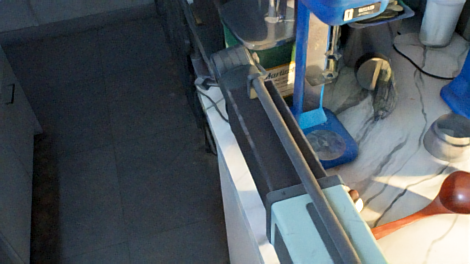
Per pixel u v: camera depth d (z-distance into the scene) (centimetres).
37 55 295.2
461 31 129.0
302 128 103.2
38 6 294.3
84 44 301.2
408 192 91.8
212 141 206.0
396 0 116.2
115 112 251.0
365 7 69.9
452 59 121.6
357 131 104.7
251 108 65.7
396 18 110.2
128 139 235.4
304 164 52.8
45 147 234.8
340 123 103.9
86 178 218.2
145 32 307.3
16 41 304.8
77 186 215.0
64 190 213.8
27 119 219.2
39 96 264.9
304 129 103.1
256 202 92.2
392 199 90.8
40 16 299.1
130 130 240.1
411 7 140.7
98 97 261.1
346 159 96.7
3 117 184.5
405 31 136.6
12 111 198.6
